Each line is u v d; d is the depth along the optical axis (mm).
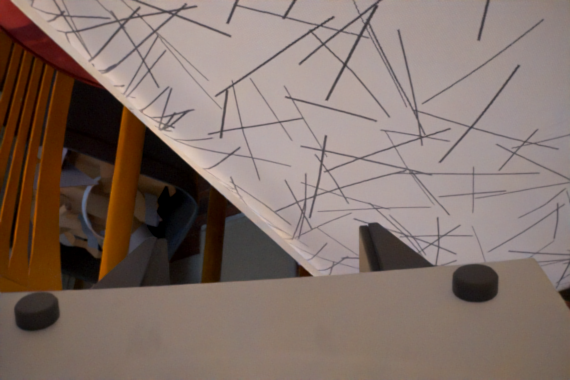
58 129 971
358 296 97
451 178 538
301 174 549
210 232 1777
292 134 513
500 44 429
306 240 617
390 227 596
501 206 561
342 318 92
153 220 1290
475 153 513
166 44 453
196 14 431
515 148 504
